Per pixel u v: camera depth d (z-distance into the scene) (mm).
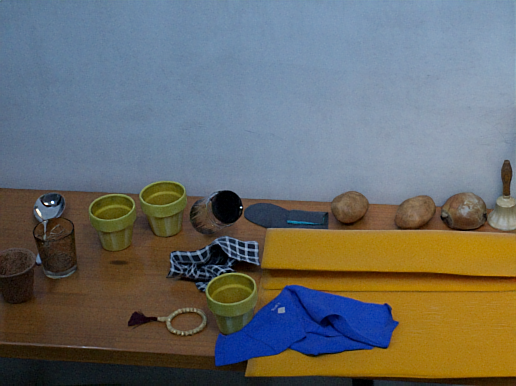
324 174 3056
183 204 2959
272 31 2886
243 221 3032
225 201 2891
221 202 2886
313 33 2876
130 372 3444
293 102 2970
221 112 3008
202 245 2958
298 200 3102
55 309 2783
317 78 2931
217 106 3001
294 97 2963
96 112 3051
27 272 2760
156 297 2805
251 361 2616
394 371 2575
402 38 2854
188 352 2651
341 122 2980
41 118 3079
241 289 2714
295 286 2772
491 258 2825
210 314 2750
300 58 2911
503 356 2600
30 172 3162
